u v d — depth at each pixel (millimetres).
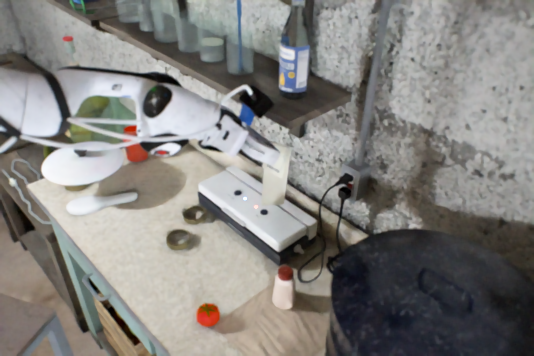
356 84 1108
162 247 1328
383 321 708
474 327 699
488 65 860
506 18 807
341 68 1122
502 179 924
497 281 775
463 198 1006
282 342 1083
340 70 1127
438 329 695
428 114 994
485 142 924
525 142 866
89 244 1334
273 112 1009
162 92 860
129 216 1435
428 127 1007
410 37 953
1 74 778
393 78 1024
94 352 2015
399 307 727
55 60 2700
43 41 2708
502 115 878
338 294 766
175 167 1652
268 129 1434
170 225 1404
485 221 993
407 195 1124
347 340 703
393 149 1096
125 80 935
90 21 1479
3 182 2057
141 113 949
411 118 1031
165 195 1521
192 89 1680
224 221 1399
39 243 2389
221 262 1284
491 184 941
